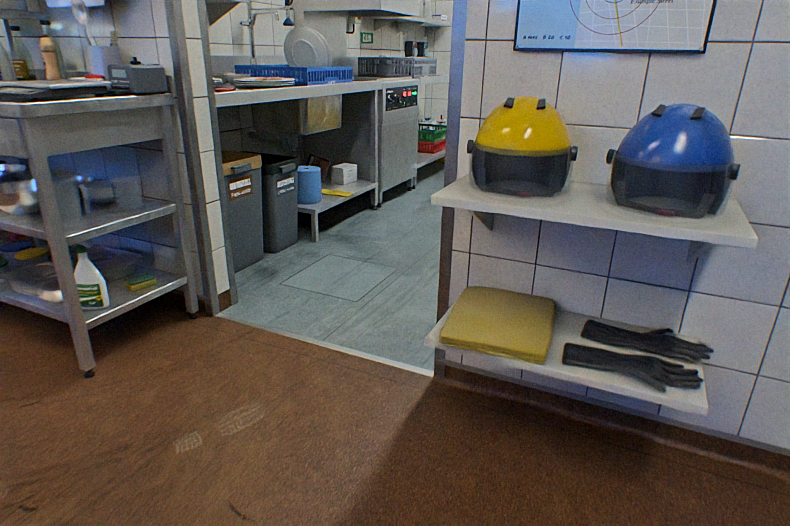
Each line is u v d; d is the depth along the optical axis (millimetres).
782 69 1125
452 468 1411
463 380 1756
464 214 1553
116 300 1873
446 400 1689
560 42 1278
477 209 1170
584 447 1497
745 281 1293
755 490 1358
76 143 1602
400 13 3853
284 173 2794
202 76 1916
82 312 1698
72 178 2091
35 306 1822
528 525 1244
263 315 2210
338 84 2954
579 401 1598
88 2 1757
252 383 1756
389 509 1280
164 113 1852
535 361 1241
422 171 4998
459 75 1421
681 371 1204
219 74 2879
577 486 1360
